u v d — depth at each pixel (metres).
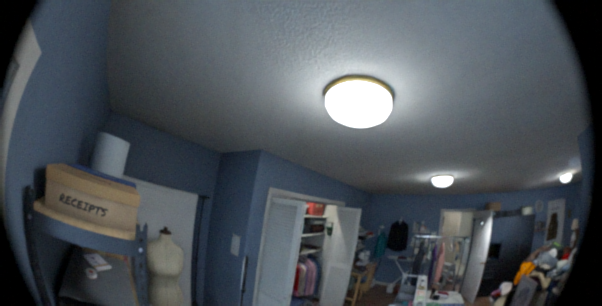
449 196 3.472
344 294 2.636
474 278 2.036
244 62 0.652
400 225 3.925
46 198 0.154
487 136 0.746
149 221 1.418
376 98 0.630
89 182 0.291
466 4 0.216
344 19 0.411
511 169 1.110
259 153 1.911
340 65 0.601
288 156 2.034
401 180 2.457
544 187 1.446
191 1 0.364
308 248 3.313
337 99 0.687
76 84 0.322
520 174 1.168
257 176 1.856
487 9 0.186
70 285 0.171
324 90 0.771
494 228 2.188
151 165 1.664
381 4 0.333
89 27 0.226
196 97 0.966
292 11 0.412
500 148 0.813
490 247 2.313
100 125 0.983
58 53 0.131
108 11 0.284
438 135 0.928
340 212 3.208
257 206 1.832
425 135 0.973
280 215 1.896
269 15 0.432
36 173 0.140
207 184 2.216
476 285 1.854
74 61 0.238
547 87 0.196
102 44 0.402
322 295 2.832
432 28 0.341
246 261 1.276
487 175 1.495
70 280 0.191
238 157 2.130
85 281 0.260
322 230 3.468
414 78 0.562
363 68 0.590
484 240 2.178
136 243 0.342
